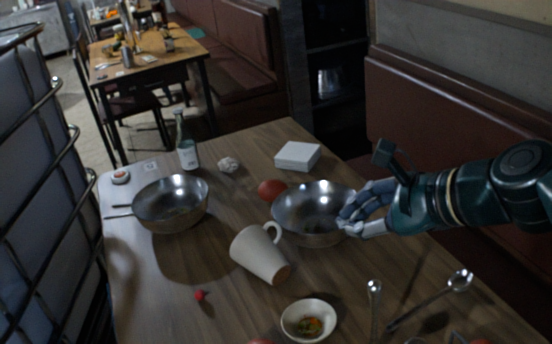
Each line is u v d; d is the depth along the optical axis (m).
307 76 2.644
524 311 1.051
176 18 4.997
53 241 1.448
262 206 1.134
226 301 0.876
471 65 1.204
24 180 1.314
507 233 1.149
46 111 1.482
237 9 2.830
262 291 0.887
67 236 1.548
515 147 0.377
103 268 1.783
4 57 1.319
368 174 1.686
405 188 0.451
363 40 2.760
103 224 1.158
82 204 1.626
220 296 0.889
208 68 3.094
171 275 0.959
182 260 0.997
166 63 2.391
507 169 0.362
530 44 0.984
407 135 1.481
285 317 0.795
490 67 1.136
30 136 1.369
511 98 1.078
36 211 1.364
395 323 0.755
